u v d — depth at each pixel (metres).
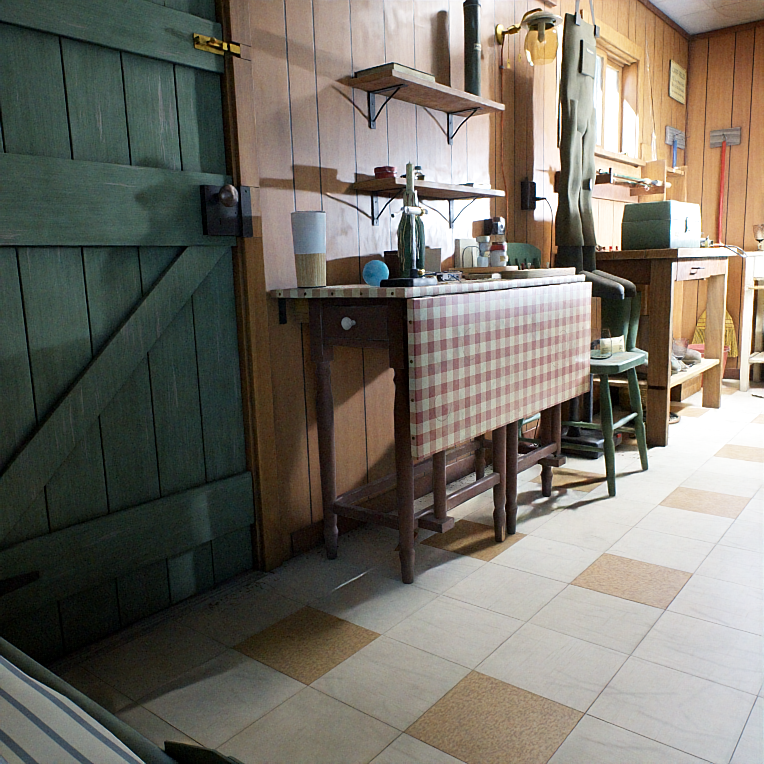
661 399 2.897
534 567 1.810
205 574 1.718
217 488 1.703
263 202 1.745
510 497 2.012
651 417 2.935
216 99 1.632
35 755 0.483
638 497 2.312
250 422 1.769
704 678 1.309
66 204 1.356
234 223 1.657
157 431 1.578
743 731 1.160
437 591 1.696
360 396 2.102
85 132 1.393
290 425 1.881
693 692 1.268
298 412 1.901
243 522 1.777
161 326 1.545
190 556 1.678
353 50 1.957
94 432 1.459
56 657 1.434
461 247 2.312
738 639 1.438
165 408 1.590
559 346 2.089
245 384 1.754
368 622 1.559
